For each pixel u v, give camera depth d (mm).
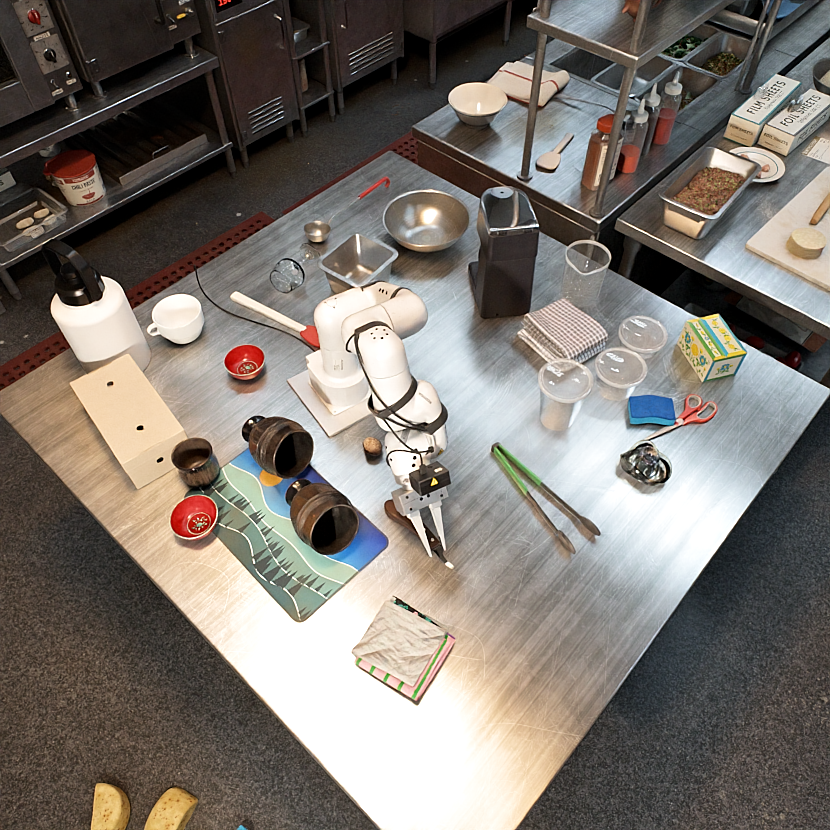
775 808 1946
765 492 2544
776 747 2039
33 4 2579
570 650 1345
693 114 2381
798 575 2354
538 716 1274
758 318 2643
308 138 3887
